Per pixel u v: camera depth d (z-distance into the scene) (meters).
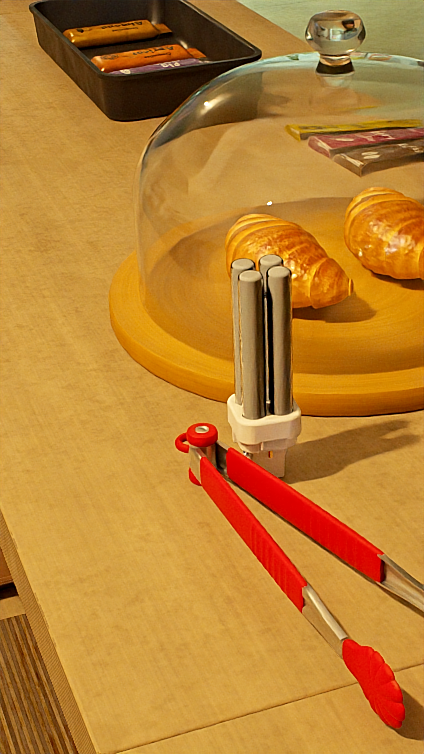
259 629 0.581
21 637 1.064
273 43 1.394
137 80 1.167
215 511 0.659
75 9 1.420
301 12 6.086
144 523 0.653
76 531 0.649
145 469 0.695
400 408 0.731
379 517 0.650
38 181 1.068
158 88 1.178
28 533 0.649
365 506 0.658
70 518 0.659
